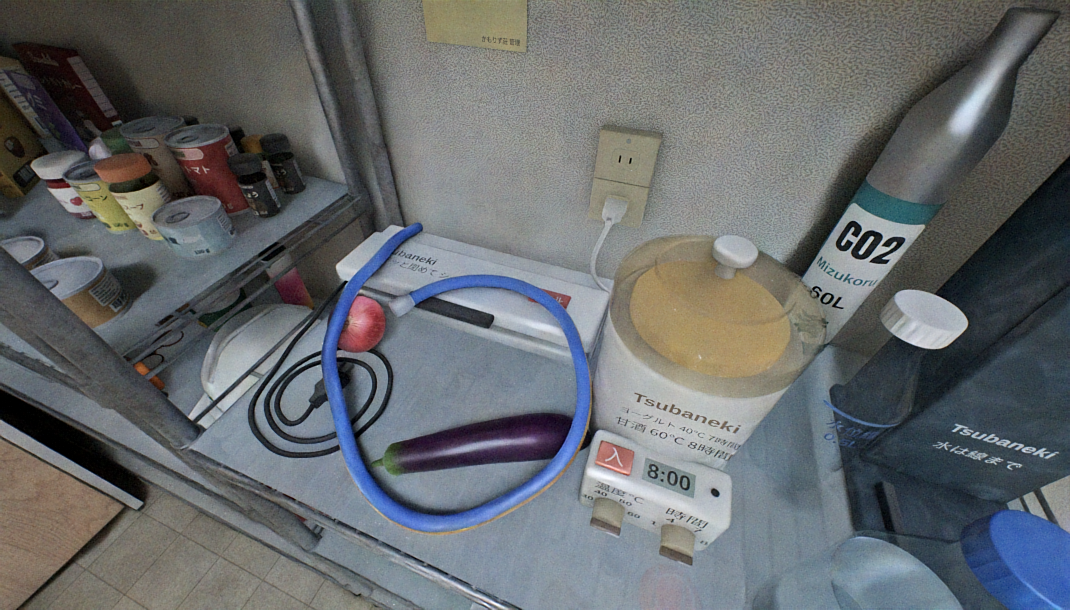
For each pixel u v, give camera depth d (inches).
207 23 23.39
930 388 13.58
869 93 14.84
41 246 18.09
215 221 20.56
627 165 18.94
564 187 21.89
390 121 23.19
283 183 25.04
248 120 27.25
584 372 16.88
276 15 21.47
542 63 18.24
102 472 49.82
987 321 12.13
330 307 39.79
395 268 21.72
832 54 14.52
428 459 15.33
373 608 40.56
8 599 37.60
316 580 42.17
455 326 21.55
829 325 17.07
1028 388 11.78
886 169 13.36
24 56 26.93
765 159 17.48
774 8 14.29
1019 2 12.24
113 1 24.84
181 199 21.27
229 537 44.92
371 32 20.19
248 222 35.29
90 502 41.82
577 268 25.22
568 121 19.50
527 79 18.93
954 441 13.91
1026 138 14.11
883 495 14.84
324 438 16.95
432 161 23.94
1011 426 12.77
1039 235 11.26
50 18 27.80
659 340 11.89
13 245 18.30
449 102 21.11
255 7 21.61
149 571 42.48
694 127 17.68
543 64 18.25
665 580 25.43
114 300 17.49
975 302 12.75
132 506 45.76
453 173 23.95
